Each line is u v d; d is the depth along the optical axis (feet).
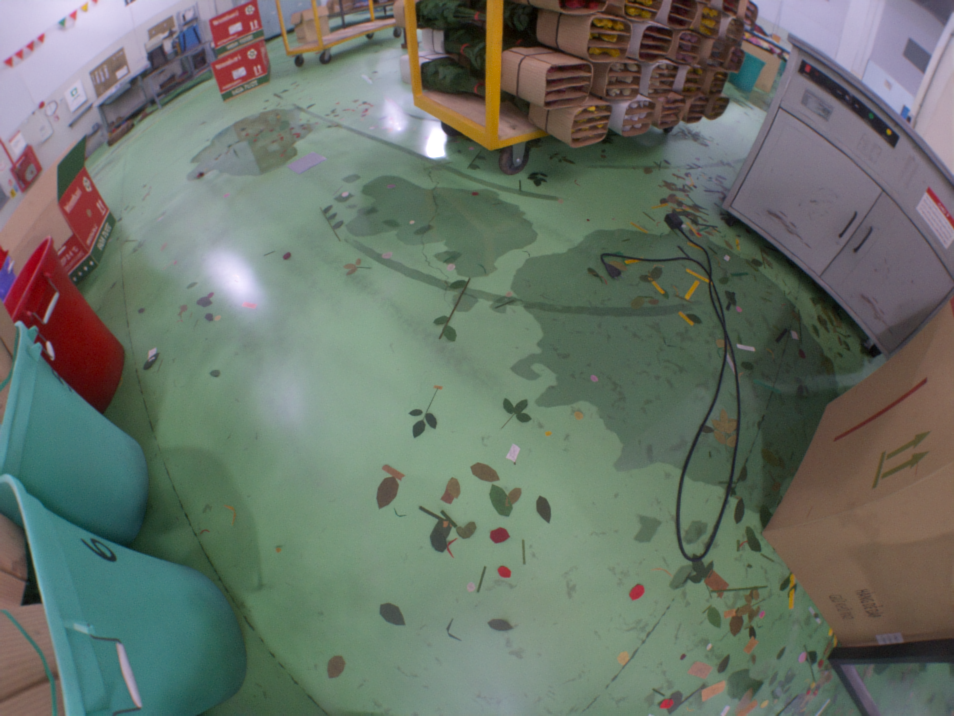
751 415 2.352
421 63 3.430
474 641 1.630
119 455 1.649
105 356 2.137
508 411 2.358
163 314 2.768
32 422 0.752
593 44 2.124
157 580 1.091
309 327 2.689
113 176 5.406
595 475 2.147
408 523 1.976
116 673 0.361
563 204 3.558
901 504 0.812
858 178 1.857
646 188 3.844
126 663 0.423
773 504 1.985
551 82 2.333
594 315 2.795
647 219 3.505
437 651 1.590
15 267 1.668
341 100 5.435
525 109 3.101
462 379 2.482
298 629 1.579
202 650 1.040
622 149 4.367
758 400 2.418
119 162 6.004
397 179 3.780
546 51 2.397
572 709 1.391
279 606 1.639
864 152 1.641
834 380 2.518
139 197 4.246
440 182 3.735
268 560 1.782
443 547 1.905
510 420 2.334
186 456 2.073
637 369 2.548
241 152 4.540
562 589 1.791
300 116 5.144
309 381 2.442
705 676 1.409
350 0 11.590
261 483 2.036
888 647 0.638
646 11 2.004
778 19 23.271
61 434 1.034
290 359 2.533
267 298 2.849
